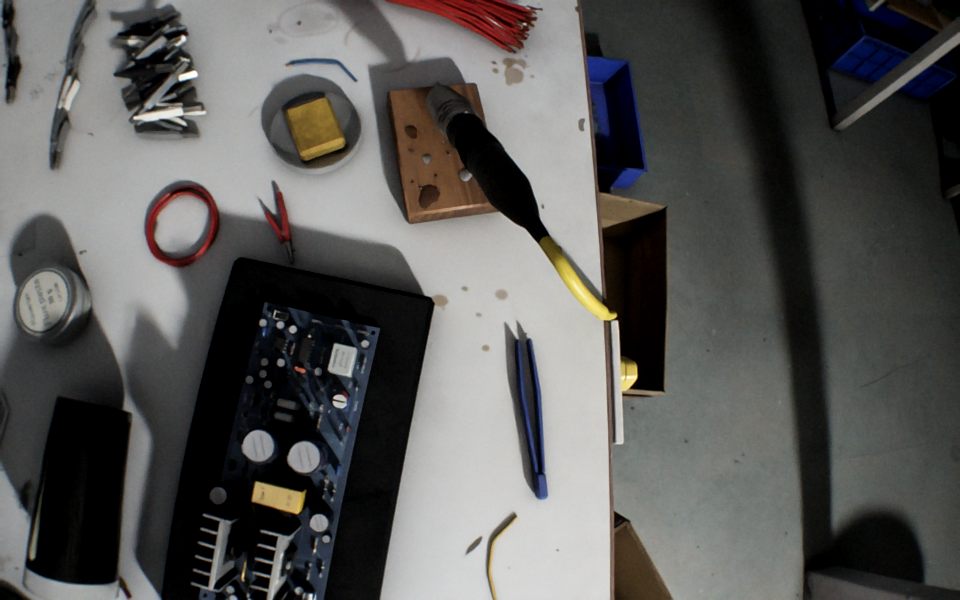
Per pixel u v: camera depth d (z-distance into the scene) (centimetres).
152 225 37.0
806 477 131.6
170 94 38.6
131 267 36.2
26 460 31.0
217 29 42.4
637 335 122.4
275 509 29.0
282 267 36.4
